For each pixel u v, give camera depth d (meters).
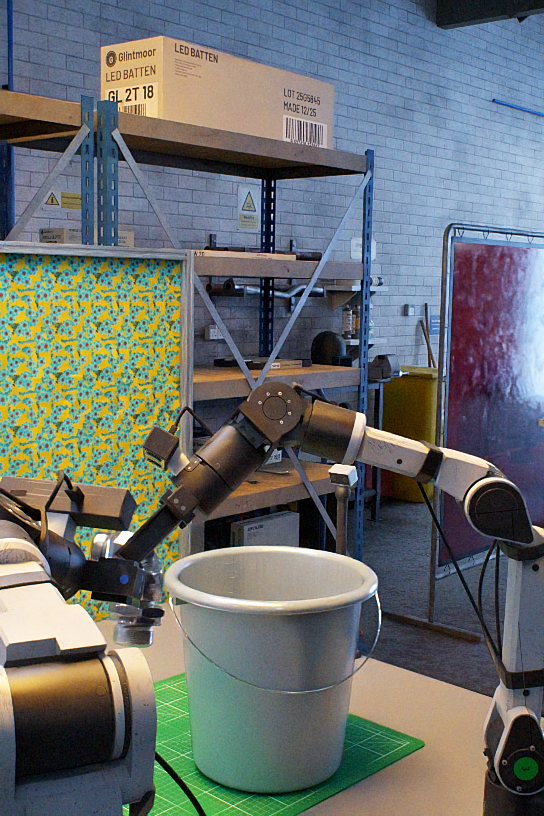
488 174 8.450
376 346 7.497
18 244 1.776
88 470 1.958
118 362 1.985
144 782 0.571
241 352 6.418
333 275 3.205
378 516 6.613
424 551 5.854
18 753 0.535
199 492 1.063
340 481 1.792
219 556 1.494
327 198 6.909
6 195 2.775
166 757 1.434
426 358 8.015
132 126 2.546
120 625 1.050
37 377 1.854
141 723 0.559
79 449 1.938
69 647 0.572
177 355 2.093
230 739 1.320
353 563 1.448
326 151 3.121
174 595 1.320
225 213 6.194
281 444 1.088
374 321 7.449
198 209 6.022
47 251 1.820
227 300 6.279
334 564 1.479
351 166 3.221
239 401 4.133
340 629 1.317
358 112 7.072
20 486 0.913
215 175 6.100
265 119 3.088
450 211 8.071
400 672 1.774
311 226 6.812
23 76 5.047
